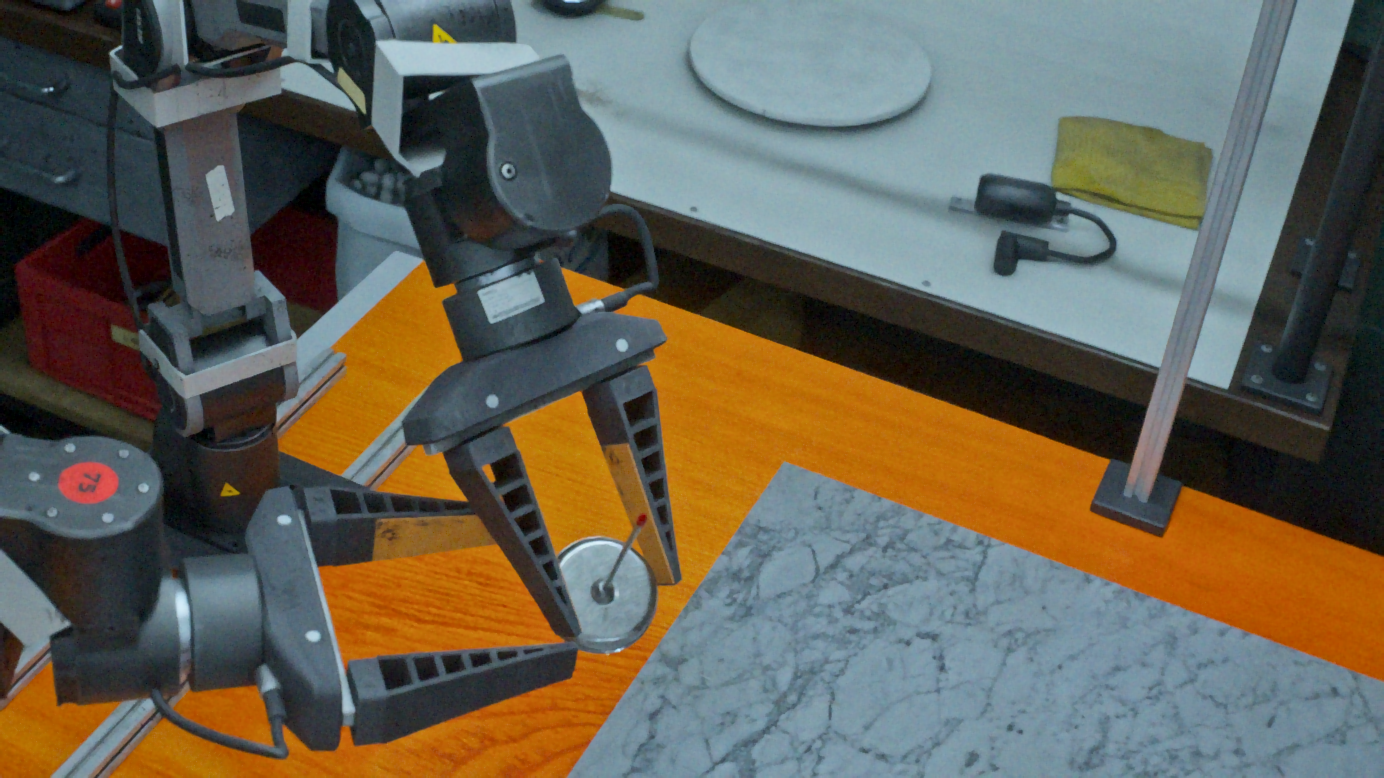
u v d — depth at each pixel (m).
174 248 1.184
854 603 1.343
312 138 2.168
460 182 0.797
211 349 1.230
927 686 1.285
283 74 1.840
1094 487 1.465
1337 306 1.668
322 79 1.838
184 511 1.318
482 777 1.193
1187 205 1.758
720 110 1.848
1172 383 1.374
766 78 1.857
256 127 2.046
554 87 0.789
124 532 0.719
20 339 2.436
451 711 0.798
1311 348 1.535
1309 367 1.577
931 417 1.519
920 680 1.288
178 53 1.030
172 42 1.034
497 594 1.323
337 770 1.187
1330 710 1.293
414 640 1.282
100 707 1.210
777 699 1.265
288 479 1.361
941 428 1.509
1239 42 1.972
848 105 1.828
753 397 1.521
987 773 1.227
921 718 1.261
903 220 1.717
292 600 0.793
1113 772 1.235
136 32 1.058
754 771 1.214
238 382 1.231
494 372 0.835
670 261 2.498
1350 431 2.378
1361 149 1.417
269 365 1.237
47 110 2.023
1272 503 2.491
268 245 2.480
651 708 1.250
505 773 1.197
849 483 1.447
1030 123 1.878
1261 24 1.192
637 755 1.217
